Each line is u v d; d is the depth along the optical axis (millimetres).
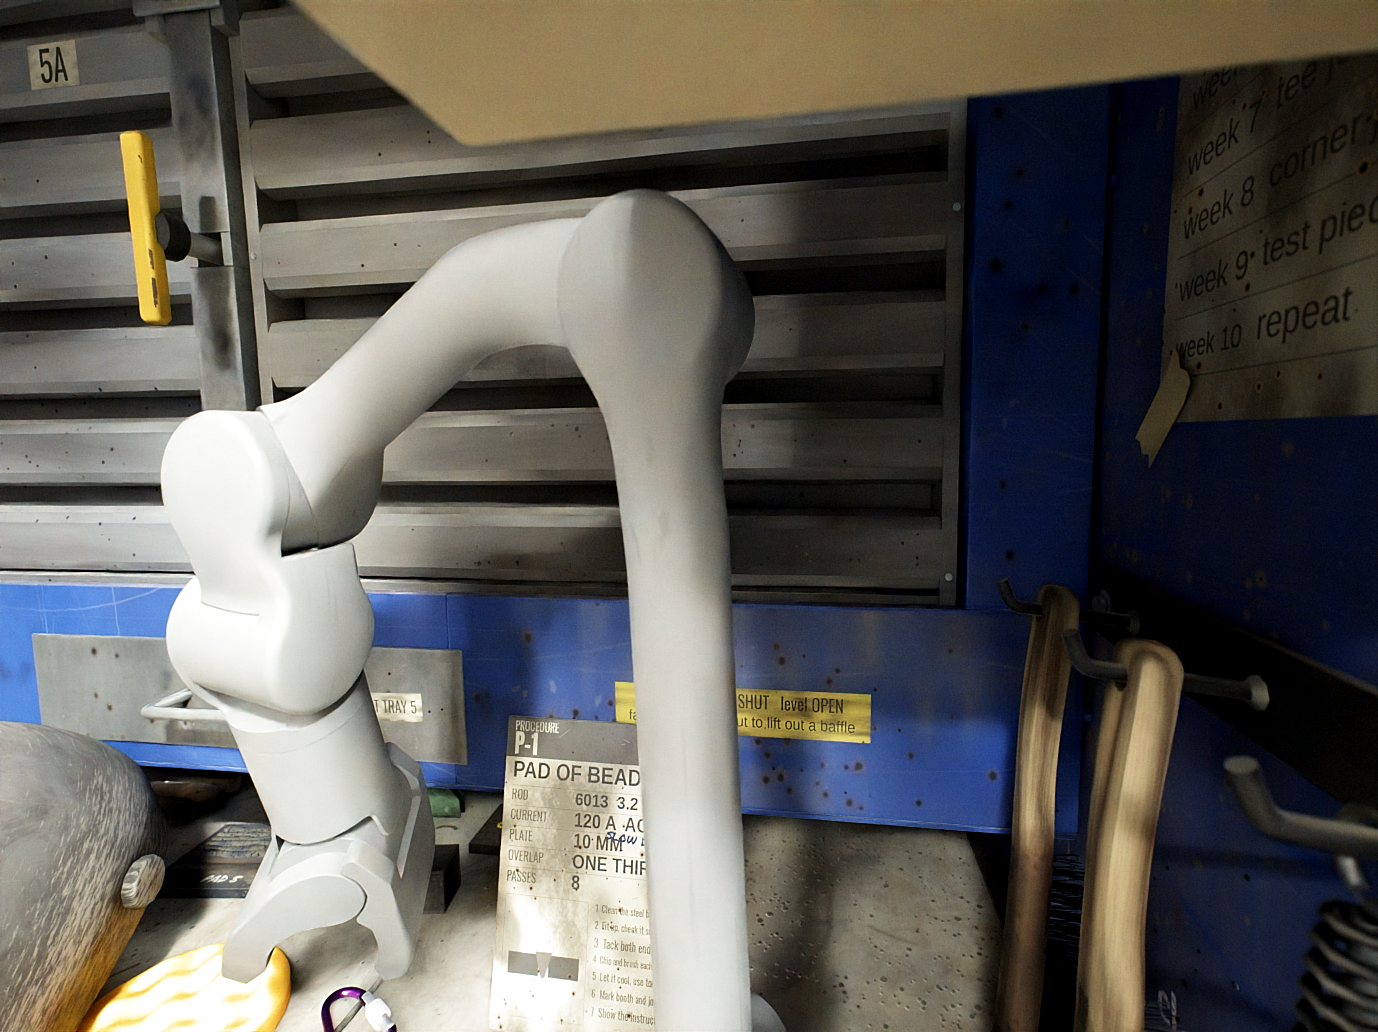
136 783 517
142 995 485
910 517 461
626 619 482
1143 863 262
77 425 570
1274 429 265
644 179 505
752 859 659
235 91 510
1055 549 428
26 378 569
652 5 96
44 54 534
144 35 518
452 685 509
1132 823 260
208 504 280
